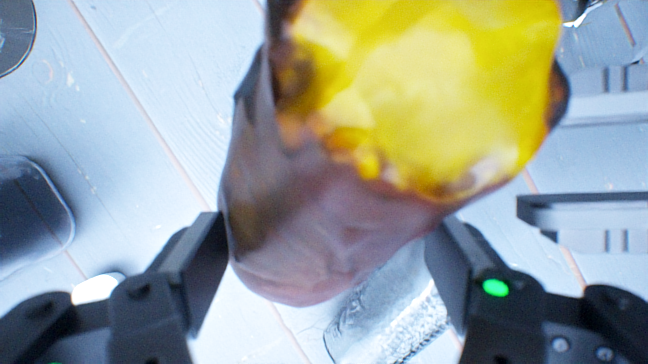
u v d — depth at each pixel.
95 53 0.232
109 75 0.234
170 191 0.245
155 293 0.081
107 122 0.238
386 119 0.063
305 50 0.065
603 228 0.090
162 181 0.244
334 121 0.064
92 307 0.085
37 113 0.236
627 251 0.092
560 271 0.260
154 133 0.240
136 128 0.239
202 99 0.238
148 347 0.060
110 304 0.078
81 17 0.229
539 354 0.058
